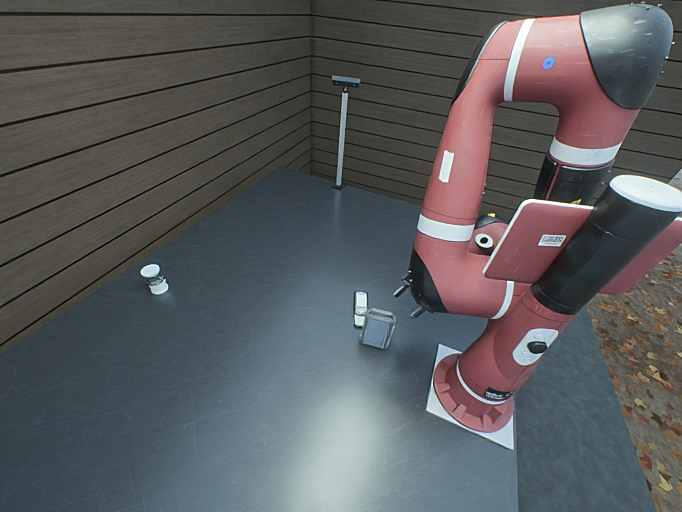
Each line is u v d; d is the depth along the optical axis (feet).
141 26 3.189
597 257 1.338
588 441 4.698
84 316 2.807
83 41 2.761
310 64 6.771
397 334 2.951
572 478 4.296
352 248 3.916
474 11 5.277
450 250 1.777
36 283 2.985
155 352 2.596
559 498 4.102
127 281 3.172
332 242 3.977
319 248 3.859
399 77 6.334
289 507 1.889
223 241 3.802
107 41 2.938
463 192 1.638
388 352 2.790
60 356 2.499
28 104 2.537
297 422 2.267
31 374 2.370
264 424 2.238
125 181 3.529
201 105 4.241
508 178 6.810
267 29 5.068
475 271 1.854
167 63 3.583
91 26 2.784
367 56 6.305
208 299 3.081
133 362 2.512
